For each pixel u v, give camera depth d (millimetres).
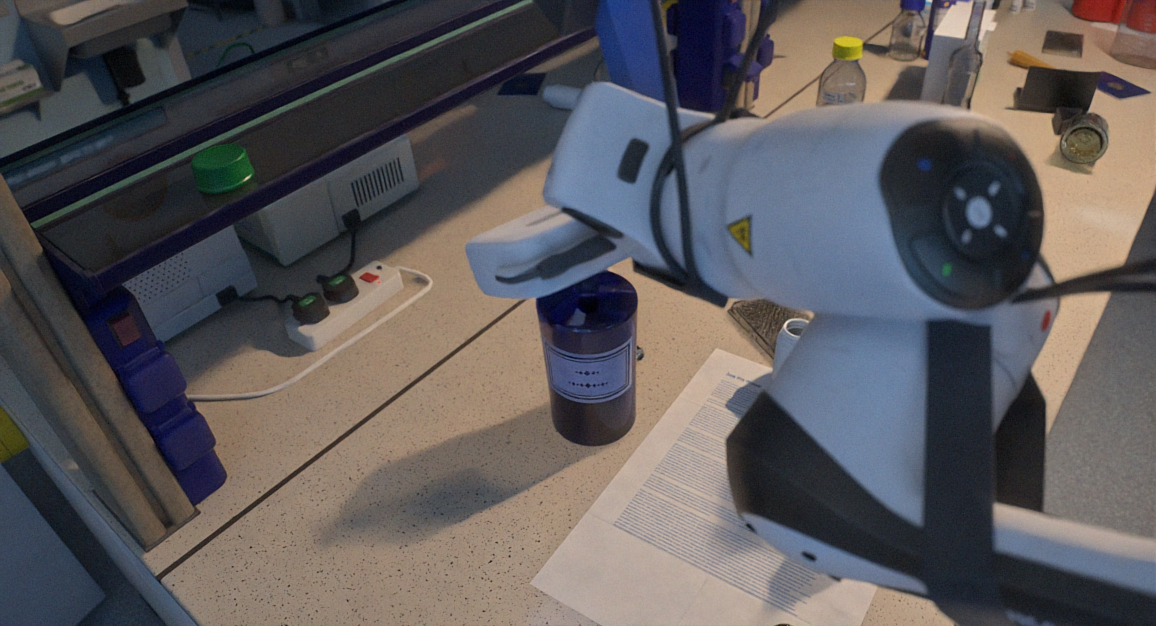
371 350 1110
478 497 898
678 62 1538
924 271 263
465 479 919
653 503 874
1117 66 1684
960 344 310
